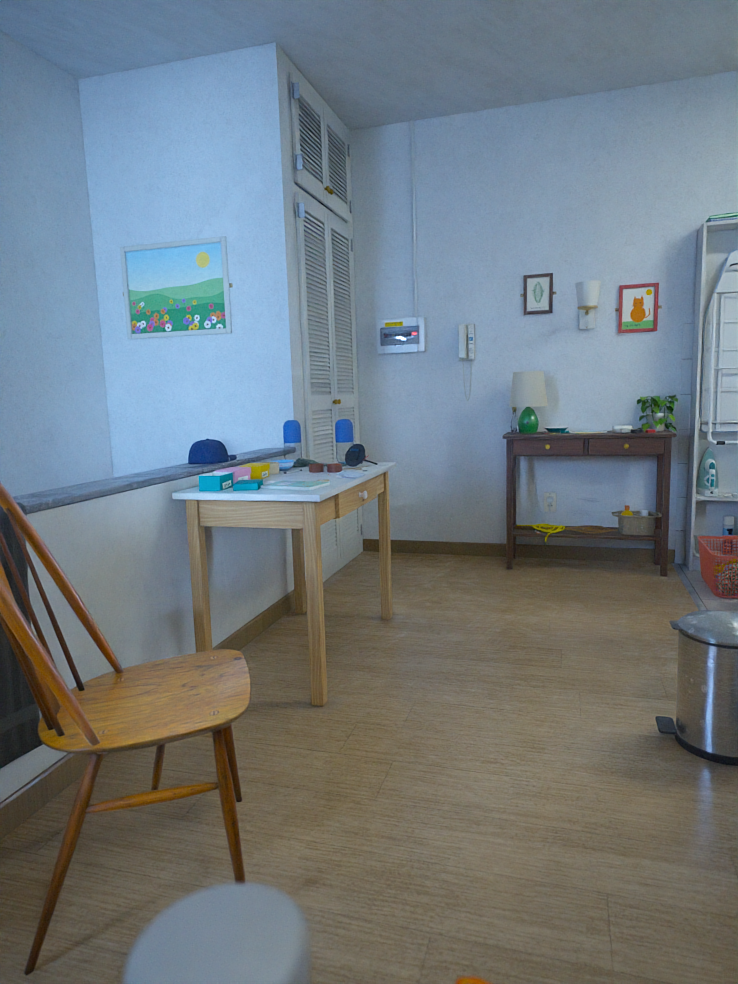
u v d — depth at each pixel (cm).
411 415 430.4
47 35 301.1
